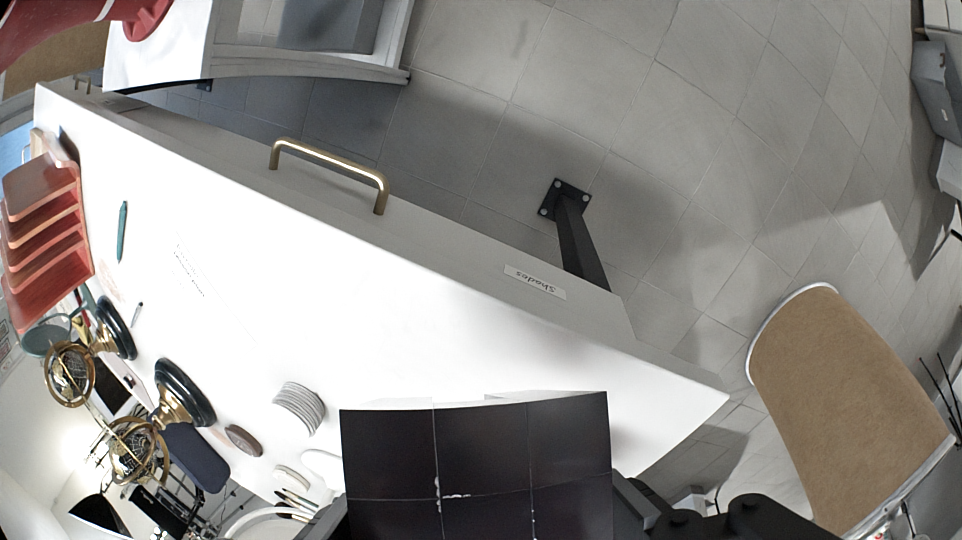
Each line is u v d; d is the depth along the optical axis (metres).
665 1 0.618
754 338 1.038
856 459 0.398
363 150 0.941
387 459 0.077
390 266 0.221
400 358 0.259
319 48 0.586
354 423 0.078
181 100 0.894
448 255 0.280
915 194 0.571
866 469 0.347
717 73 0.683
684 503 1.522
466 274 0.234
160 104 0.903
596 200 0.921
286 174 0.286
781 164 0.751
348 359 0.271
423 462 0.078
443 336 0.242
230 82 0.858
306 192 0.272
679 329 1.076
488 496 0.078
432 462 0.078
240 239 0.230
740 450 1.385
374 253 0.218
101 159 0.213
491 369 0.251
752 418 1.255
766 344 0.963
